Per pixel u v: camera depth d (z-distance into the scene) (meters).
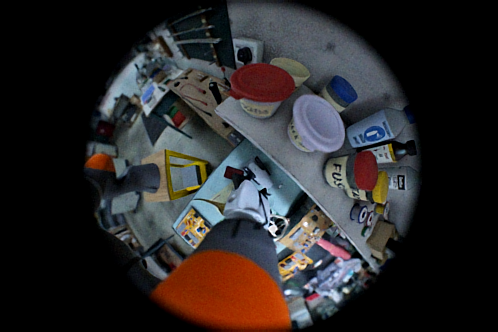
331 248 0.345
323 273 0.343
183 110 0.991
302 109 0.110
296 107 0.109
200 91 0.390
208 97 0.394
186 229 0.382
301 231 0.316
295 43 0.096
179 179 1.206
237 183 0.196
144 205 1.148
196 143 1.253
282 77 0.109
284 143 0.170
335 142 0.106
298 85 0.152
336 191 0.161
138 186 0.307
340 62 0.074
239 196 0.152
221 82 0.386
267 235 0.096
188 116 0.979
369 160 0.073
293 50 0.115
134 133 1.299
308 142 0.111
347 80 0.093
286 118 0.174
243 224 0.092
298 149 0.169
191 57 0.303
